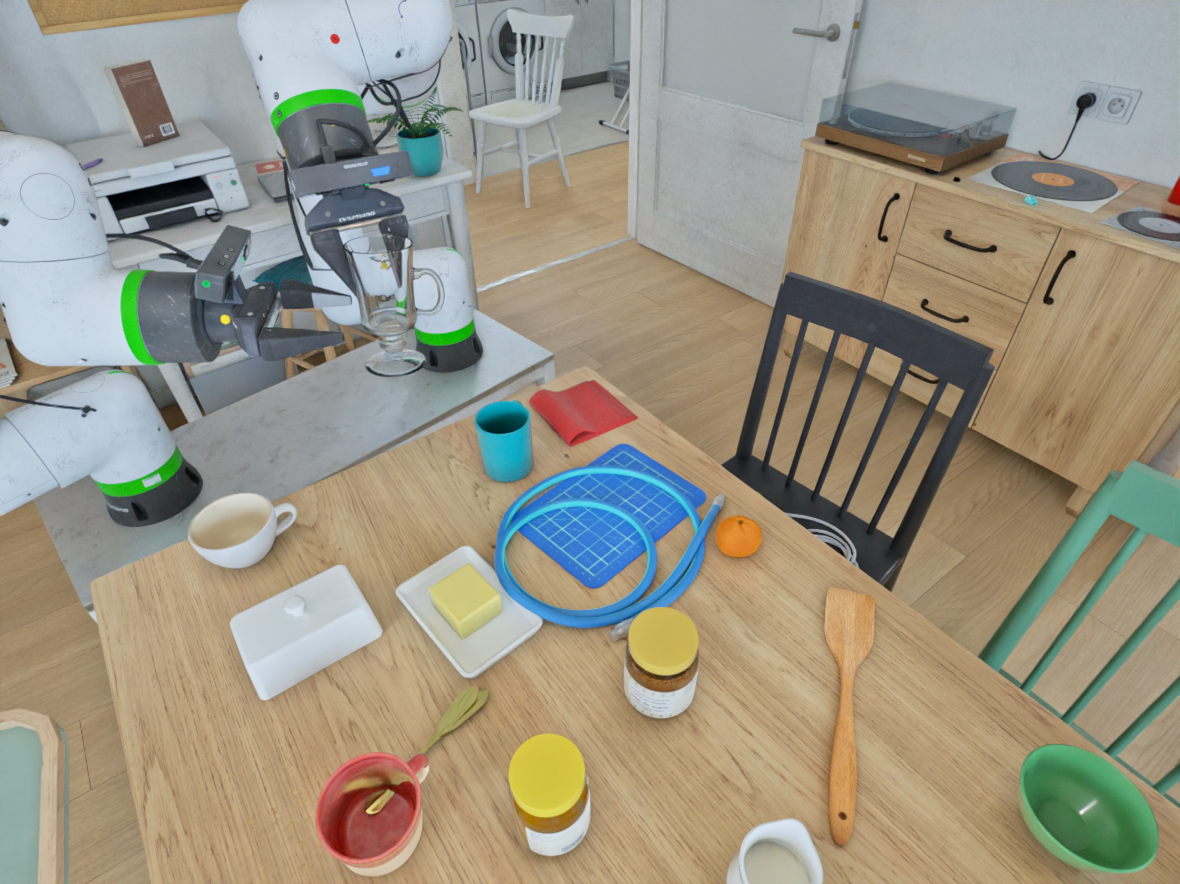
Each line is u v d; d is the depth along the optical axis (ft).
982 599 5.636
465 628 2.560
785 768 2.223
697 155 9.354
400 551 2.973
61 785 2.180
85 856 4.264
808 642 2.584
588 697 2.430
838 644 2.546
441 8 2.431
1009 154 6.380
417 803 1.909
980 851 2.020
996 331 6.037
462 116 12.683
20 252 2.101
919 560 5.967
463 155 13.098
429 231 8.871
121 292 2.251
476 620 2.584
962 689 2.422
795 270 7.613
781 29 7.607
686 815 2.118
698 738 2.306
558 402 3.662
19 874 1.995
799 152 8.036
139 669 2.548
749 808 2.130
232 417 4.564
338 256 2.489
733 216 9.308
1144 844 1.892
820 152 6.705
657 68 9.207
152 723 2.382
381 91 3.338
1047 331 5.683
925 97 7.026
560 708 2.400
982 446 7.116
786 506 4.461
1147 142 5.700
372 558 2.945
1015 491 6.597
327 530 3.077
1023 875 1.969
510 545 2.987
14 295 2.158
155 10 6.059
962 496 6.559
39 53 5.773
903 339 3.689
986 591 5.697
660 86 9.319
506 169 14.092
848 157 6.481
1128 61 5.586
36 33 5.698
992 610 5.551
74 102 6.079
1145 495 2.692
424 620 2.656
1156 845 1.857
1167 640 5.298
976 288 6.027
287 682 2.459
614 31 18.981
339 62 2.410
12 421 3.226
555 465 3.384
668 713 2.310
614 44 19.192
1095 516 2.863
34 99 5.906
